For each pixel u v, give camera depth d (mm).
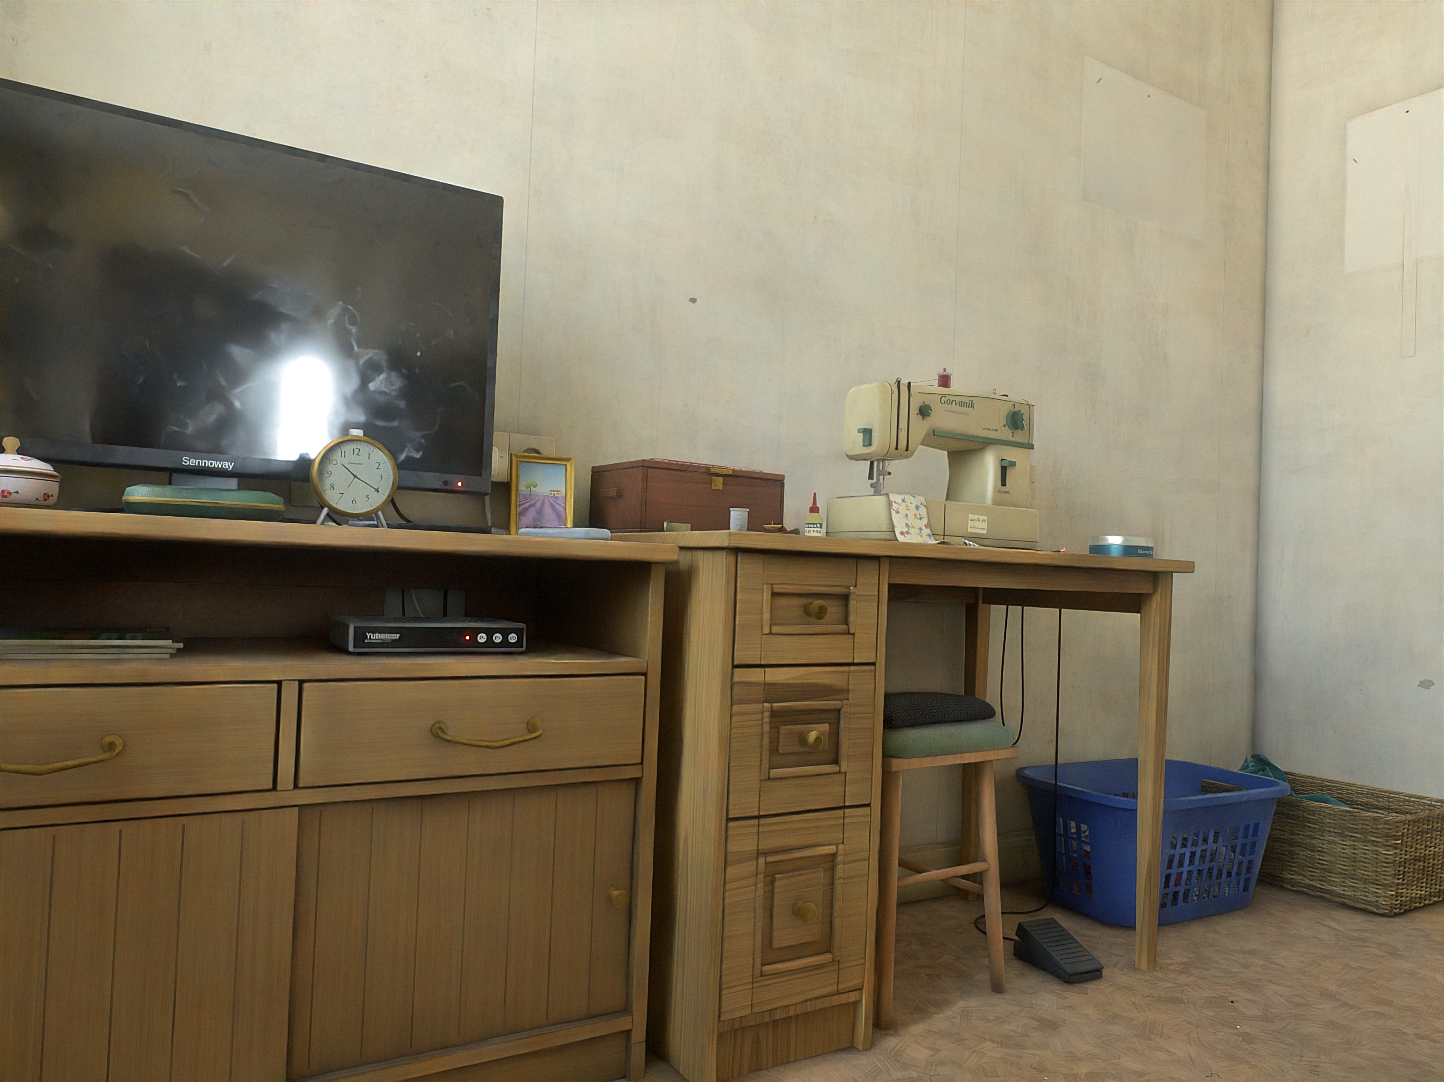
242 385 1310
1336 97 2786
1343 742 2695
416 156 1659
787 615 1428
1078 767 2420
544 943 1328
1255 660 2904
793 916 1427
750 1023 1393
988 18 2342
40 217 1196
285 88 1554
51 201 1202
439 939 1256
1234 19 2847
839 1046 1496
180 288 1272
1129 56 2607
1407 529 2588
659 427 1894
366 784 1197
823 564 1452
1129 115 2607
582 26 1812
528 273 1759
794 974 1427
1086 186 2521
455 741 1215
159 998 1087
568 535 1406
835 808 1476
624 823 1388
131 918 1073
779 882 1415
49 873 1035
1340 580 2720
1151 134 2654
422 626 1326
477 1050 1266
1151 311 2655
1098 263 2545
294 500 1553
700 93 1940
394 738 1209
